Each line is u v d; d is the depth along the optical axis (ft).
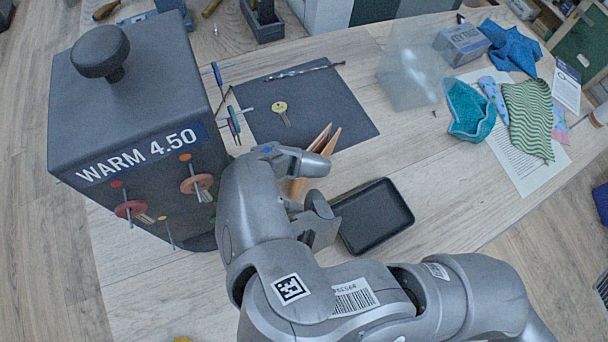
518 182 1.659
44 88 5.306
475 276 0.602
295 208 0.964
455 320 0.547
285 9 2.452
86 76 0.542
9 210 4.129
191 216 1.086
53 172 0.534
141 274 1.297
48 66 5.581
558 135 1.852
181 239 1.268
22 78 5.405
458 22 2.297
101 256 1.309
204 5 2.431
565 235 4.703
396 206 1.532
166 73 0.647
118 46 0.540
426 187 1.601
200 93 0.628
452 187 1.613
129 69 0.648
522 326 0.627
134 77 0.638
